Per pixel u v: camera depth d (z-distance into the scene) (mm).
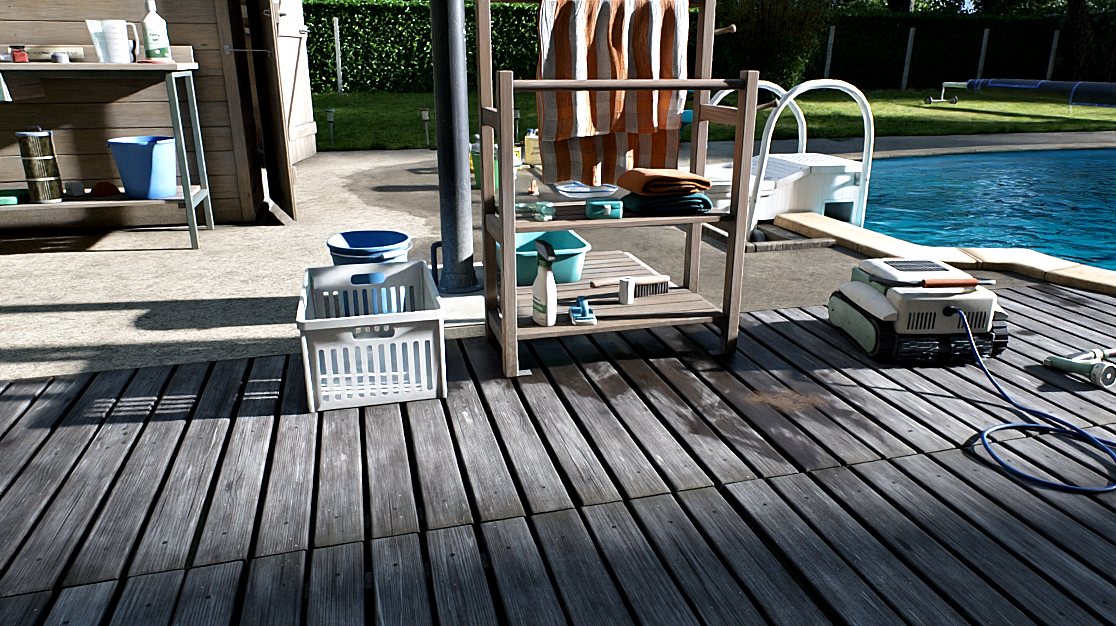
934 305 2104
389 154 6776
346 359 2151
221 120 3738
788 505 1490
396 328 1828
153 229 3778
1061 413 1857
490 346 2270
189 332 2393
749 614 1181
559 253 2624
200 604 1198
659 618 1172
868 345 2177
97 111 3582
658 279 2350
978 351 2140
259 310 2603
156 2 3513
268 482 1541
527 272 2639
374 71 18060
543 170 2220
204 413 1836
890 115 11425
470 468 1595
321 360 2143
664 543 1353
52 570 1274
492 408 1869
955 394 1970
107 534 1371
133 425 1775
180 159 3292
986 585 1248
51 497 1499
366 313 2503
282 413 1837
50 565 1287
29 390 1957
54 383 2000
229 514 1432
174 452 1679
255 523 1434
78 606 1193
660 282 2356
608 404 1910
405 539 1360
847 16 20987
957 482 1551
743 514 1466
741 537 1371
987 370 1958
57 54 3091
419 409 1861
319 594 1221
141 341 2316
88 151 3624
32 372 2086
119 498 1482
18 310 2592
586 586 1242
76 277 2980
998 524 1412
